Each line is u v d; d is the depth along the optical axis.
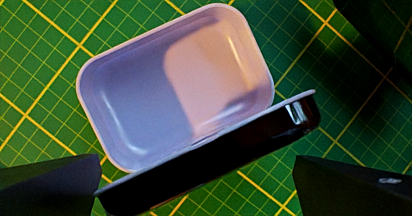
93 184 0.132
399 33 0.153
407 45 0.155
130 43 0.160
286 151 0.206
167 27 0.171
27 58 0.190
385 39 0.162
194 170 0.114
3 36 0.189
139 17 0.194
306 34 0.203
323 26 0.203
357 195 0.084
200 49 0.198
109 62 0.189
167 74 0.197
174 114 0.198
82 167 0.119
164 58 0.196
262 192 0.206
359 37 0.206
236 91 0.201
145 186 0.114
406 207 0.063
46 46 0.191
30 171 0.090
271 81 0.166
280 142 0.116
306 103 0.119
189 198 0.203
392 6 0.144
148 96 0.197
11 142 0.192
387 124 0.210
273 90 0.166
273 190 0.207
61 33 0.191
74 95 0.194
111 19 0.193
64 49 0.192
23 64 0.190
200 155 0.115
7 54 0.189
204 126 0.199
